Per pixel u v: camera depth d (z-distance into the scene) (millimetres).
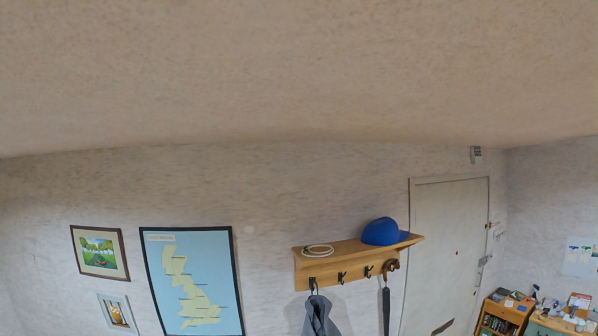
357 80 366
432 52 249
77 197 717
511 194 1412
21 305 436
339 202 1022
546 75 208
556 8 71
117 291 732
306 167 995
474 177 1277
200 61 270
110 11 127
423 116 591
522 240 1230
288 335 918
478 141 1067
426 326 1133
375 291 1044
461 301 1233
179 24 183
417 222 1131
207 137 790
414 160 1148
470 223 1265
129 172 804
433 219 1164
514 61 211
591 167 569
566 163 824
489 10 134
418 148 1162
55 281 610
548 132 658
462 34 192
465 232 1246
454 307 1211
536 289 907
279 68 317
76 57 168
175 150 864
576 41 87
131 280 762
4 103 148
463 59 250
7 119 203
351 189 1041
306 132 809
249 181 932
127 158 805
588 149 593
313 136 893
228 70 308
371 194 1066
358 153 1062
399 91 409
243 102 457
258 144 951
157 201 830
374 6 176
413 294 1107
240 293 885
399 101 470
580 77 150
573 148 746
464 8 147
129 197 797
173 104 418
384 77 348
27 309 458
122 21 148
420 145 1168
